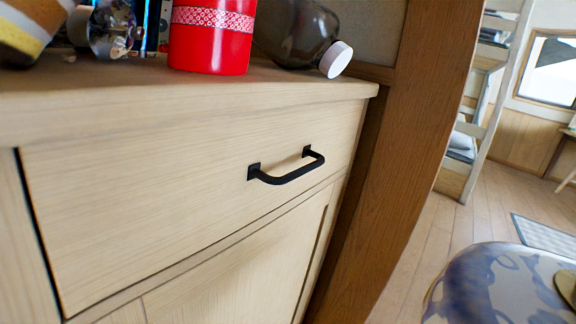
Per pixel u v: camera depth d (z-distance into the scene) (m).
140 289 0.184
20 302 0.118
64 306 0.137
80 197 0.131
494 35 1.724
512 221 1.703
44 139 0.099
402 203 0.491
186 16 0.195
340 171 0.480
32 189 0.109
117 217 0.155
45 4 0.118
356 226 0.564
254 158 0.259
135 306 0.184
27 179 0.106
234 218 0.263
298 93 0.260
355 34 0.517
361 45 0.513
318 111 0.337
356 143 0.505
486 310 0.163
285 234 0.376
